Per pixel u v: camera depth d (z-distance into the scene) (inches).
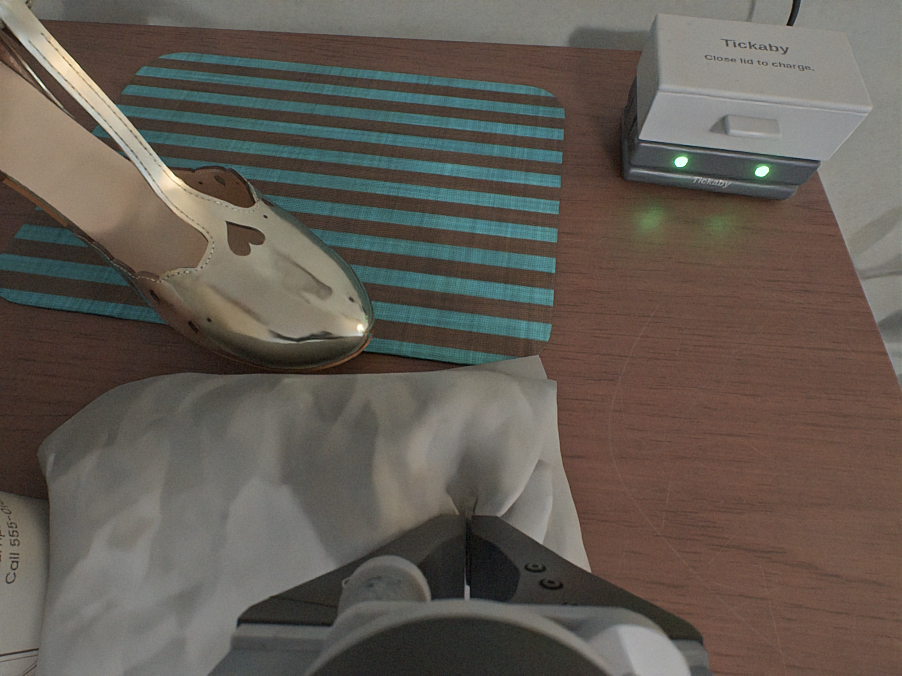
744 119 9.07
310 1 13.95
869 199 18.93
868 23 13.31
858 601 7.16
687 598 7.16
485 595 5.29
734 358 9.05
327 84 12.67
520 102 12.37
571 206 10.83
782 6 13.10
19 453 8.13
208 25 14.81
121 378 8.78
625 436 8.33
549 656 2.07
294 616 3.45
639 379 8.84
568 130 12.02
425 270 9.85
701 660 3.14
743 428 8.41
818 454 8.20
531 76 13.03
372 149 11.52
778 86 8.85
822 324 9.41
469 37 14.51
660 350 9.12
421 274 9.80
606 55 13.50
